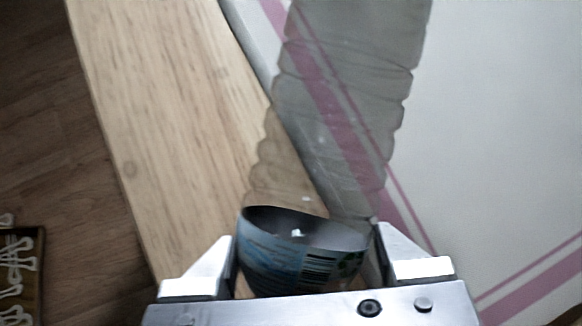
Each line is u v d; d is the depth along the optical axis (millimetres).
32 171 1102
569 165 246
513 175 245
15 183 1095
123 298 1041
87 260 1059
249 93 255
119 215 1080
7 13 1193
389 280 169
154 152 248
